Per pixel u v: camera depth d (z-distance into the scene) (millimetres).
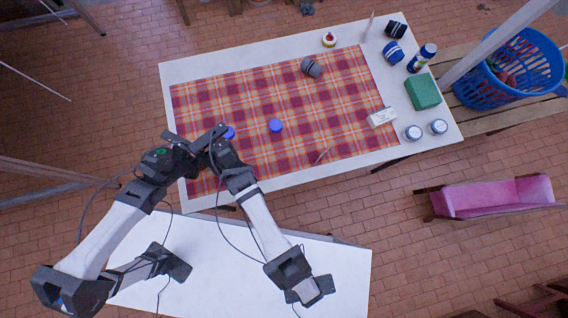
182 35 1873
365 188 1588
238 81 916
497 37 814
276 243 457
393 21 933
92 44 1838
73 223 1501
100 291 444
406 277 1453
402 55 895
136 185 523
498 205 1428
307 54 953
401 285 1441
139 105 1715
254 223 483
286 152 846
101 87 1746
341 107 895
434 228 1529
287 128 870
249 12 1940
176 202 1545
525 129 1716
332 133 868
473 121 1220
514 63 1313
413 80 884
